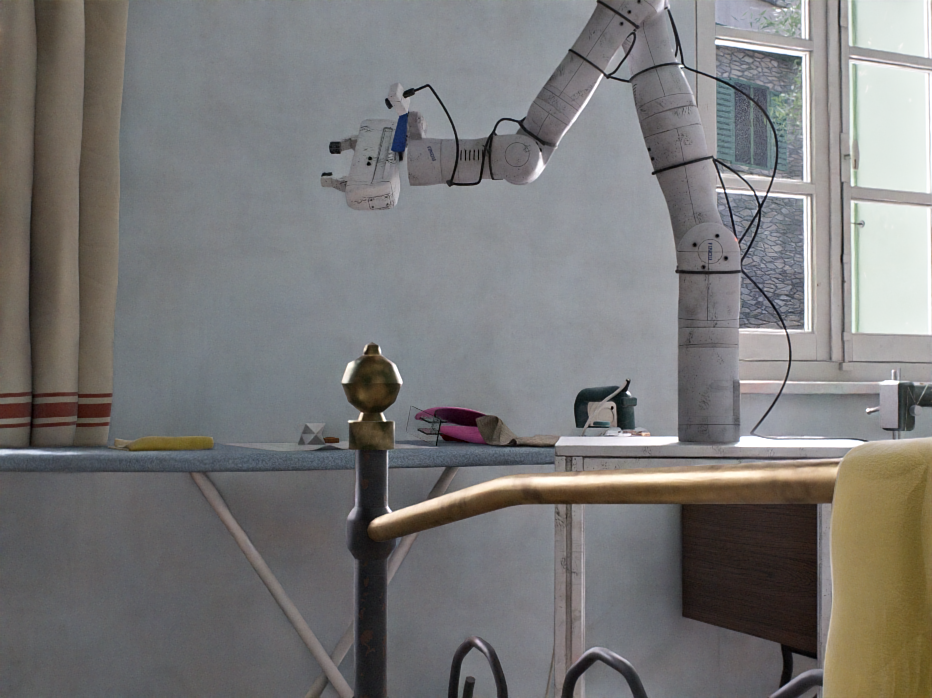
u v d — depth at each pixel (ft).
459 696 8.794
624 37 6.579
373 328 8.608
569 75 6.606
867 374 10.617
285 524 8.318
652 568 9.465
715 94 10.058
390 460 7.085
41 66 7.275
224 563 8.145
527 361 9.082
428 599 8.719
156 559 7.968
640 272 9.491
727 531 9.044
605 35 6.567
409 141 6.708
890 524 1.755
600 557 9.284
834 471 1.909
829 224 10.482
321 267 8.468
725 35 10.116
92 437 7.422
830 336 10.450
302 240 8.419
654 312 9.532
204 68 8.179
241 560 8.191
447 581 8.780
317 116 8.485
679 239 6.740
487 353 8.954
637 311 9.471
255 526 8.236
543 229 9.164
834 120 10.501
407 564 8.662
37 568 7.672
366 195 6.550
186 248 8.101
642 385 9.471
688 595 9.449
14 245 7.091
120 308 7.920
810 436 10.105
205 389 8.126
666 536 9.523
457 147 6.550
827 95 10.525
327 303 8.479
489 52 9.025
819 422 10.146
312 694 7.580
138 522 7.929
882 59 10.786
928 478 1.712
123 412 7.910
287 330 8.360
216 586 8.120
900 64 10.914
